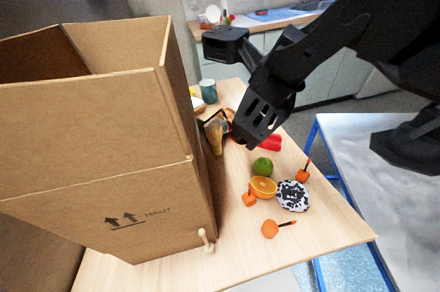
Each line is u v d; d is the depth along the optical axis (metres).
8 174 0.148
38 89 0.111
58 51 0.284
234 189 0.461
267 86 0.200
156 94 0.126
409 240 0.417
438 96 0.118
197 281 0.327
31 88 0.110
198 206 0.249
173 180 0.197
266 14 1.500
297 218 0.393
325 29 0.132
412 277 0.373
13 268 0.272
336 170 0.602
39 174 0.154
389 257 0.396
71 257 0.359
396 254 0.400
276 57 0.161
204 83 0.798
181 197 0.224
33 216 0.189
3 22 0.357
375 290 0.856
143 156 0.164
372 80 1.836
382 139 0.639
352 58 1.612
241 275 0.327
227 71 1.381
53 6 0.511
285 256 0.343
